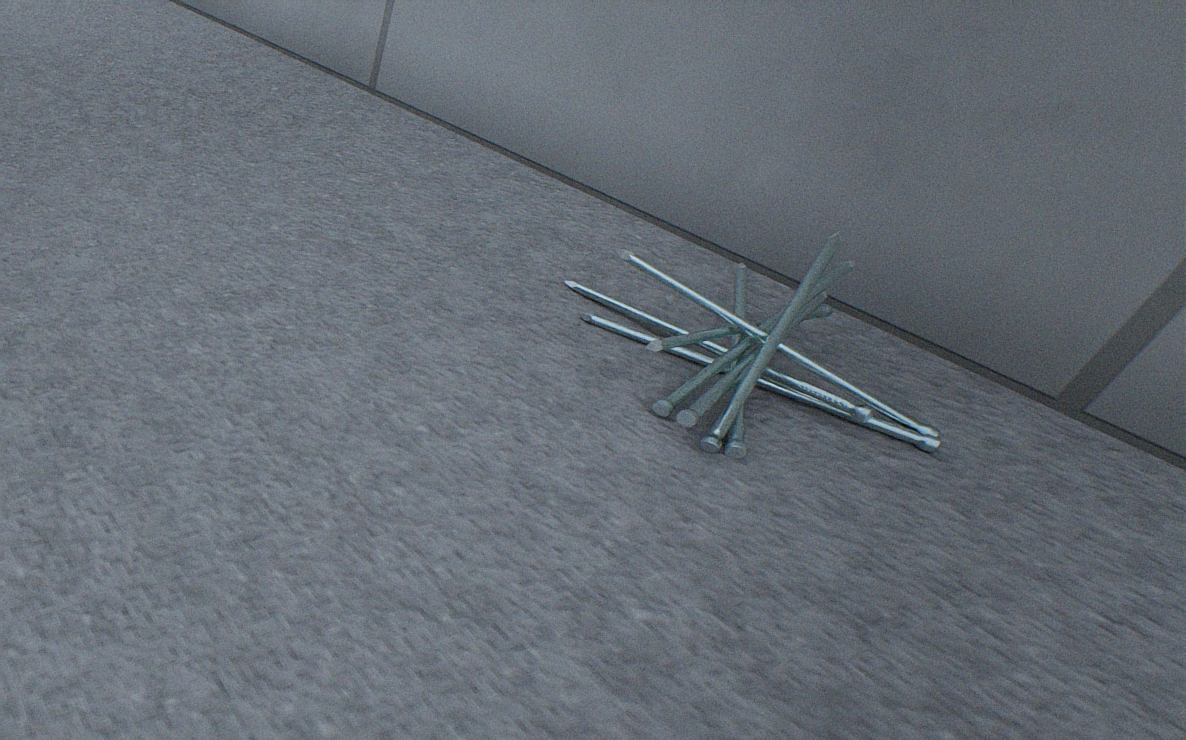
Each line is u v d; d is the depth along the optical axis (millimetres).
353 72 618
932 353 330
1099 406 289
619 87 427
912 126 320
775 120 364
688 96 396
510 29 481
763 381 309
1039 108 287
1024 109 291
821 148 350
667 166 413
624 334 339
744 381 288
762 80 365
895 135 326
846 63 336
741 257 389
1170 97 260
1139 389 279
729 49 375
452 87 531
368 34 594
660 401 295
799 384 297
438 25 531
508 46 485
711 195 396
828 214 353
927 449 280
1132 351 279
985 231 307
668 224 419
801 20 347
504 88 494
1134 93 266
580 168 458
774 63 359
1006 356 309
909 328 335
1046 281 295
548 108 469
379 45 586
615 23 422
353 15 604
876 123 331
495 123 506
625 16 416
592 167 451
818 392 292
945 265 320
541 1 459
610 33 426
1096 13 270
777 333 295
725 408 285
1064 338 293
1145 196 269
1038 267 296
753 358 299
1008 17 289
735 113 378
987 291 310
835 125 344
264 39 717
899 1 316
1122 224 275
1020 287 301
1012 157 296
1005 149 297
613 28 424
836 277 318
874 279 342
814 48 345
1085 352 289
